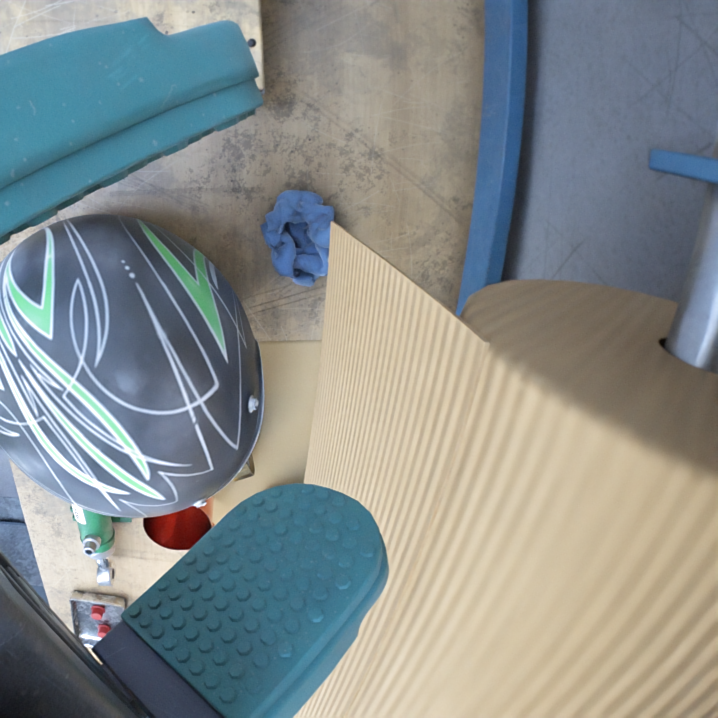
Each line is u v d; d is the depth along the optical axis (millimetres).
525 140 339
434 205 424
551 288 137
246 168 450
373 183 429
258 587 90
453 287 461
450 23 329
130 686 88
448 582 123
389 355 175
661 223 201
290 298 510
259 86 267
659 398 73
